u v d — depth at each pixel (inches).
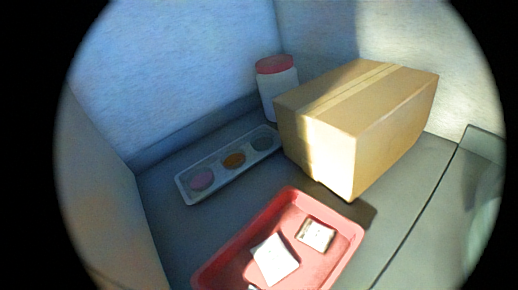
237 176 18.89
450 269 9.75
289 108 14.61
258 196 16.78
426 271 10.12
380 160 14.04
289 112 14.86
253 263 12.57
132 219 12.96
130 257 9.36
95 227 7.97
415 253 11.05
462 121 15.77
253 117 27.41
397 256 11.19
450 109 16.14
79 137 11.82
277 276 11.51
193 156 23.01
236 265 12.64
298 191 14.94
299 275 11.52
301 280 11.28
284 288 11.11
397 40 16.58
